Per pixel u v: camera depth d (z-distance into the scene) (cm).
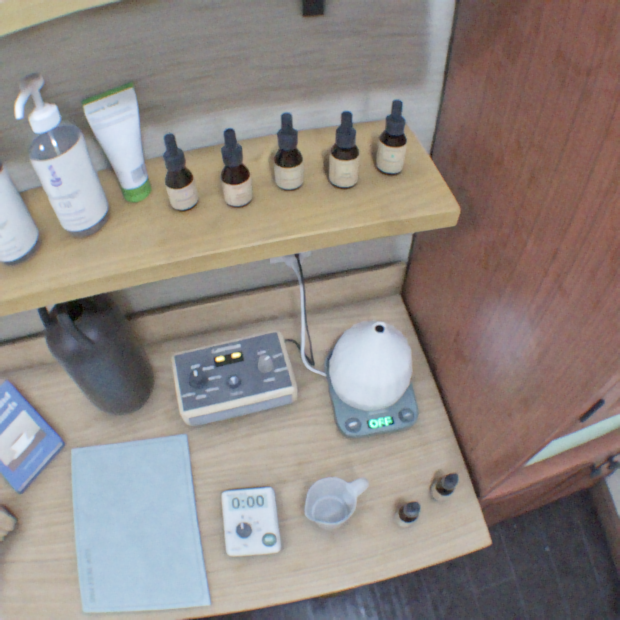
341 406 86.7
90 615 68.0
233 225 56.2
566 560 146.1
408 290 98.0
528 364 57.5
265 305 94.6
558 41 37.3
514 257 56.3
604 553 145.5
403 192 58.7
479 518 76.8
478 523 76.3
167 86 55.8
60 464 82.9
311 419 87.8
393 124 54.3
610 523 146.2
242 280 90.0
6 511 73.7
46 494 79.6
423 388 90.5
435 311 85.9
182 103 58.4
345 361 80.7
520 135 48.7
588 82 35.5
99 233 56.3
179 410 89.1
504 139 52.1
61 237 56.3
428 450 84.0
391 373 79.1
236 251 54.9
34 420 85.5
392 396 82.7
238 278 89.3
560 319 49.1
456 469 81.8
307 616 142.0
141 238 55.6
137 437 86.1
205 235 55.5
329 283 93.5
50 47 46.8
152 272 54.4
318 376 92.4
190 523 77.2
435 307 85.5
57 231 56.8
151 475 81.7
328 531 76.9
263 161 62.2
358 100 63.9
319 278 93.2
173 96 57.2
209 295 91.3
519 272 55.9
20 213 50.3
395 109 53.1
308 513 78.6
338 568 73.4
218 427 87.2
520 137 48.8
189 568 72.9
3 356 88.2
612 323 40.4
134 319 89.2
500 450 68.7
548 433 54.7
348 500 79.7
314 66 58.2
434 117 68.6
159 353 95.5
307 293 94.5
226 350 88.5
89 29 46.7
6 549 73.3
